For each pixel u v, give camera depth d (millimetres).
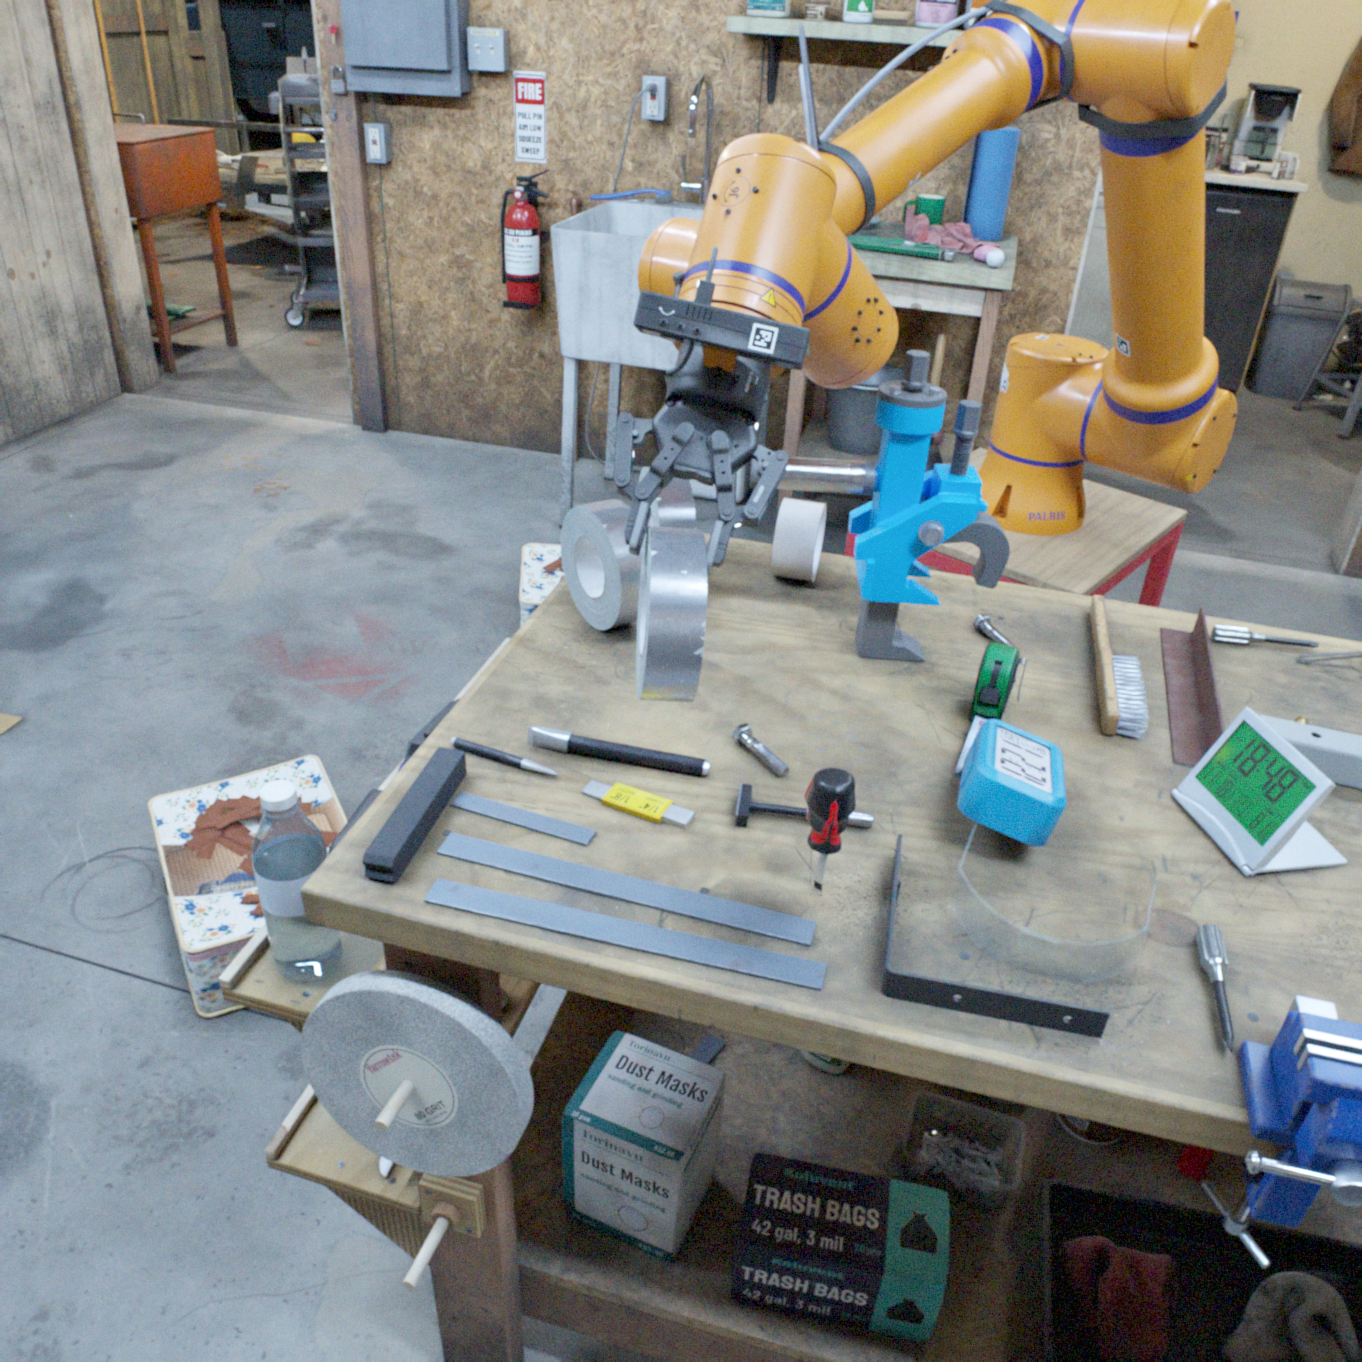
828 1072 1434
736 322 784
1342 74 4463
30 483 3465
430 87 3248
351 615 2838
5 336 3614
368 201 3569
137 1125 1563
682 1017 806
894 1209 1154
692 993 790
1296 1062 690
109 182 3870
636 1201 1174
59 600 2838
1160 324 1446
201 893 1947
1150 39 1144
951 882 895
